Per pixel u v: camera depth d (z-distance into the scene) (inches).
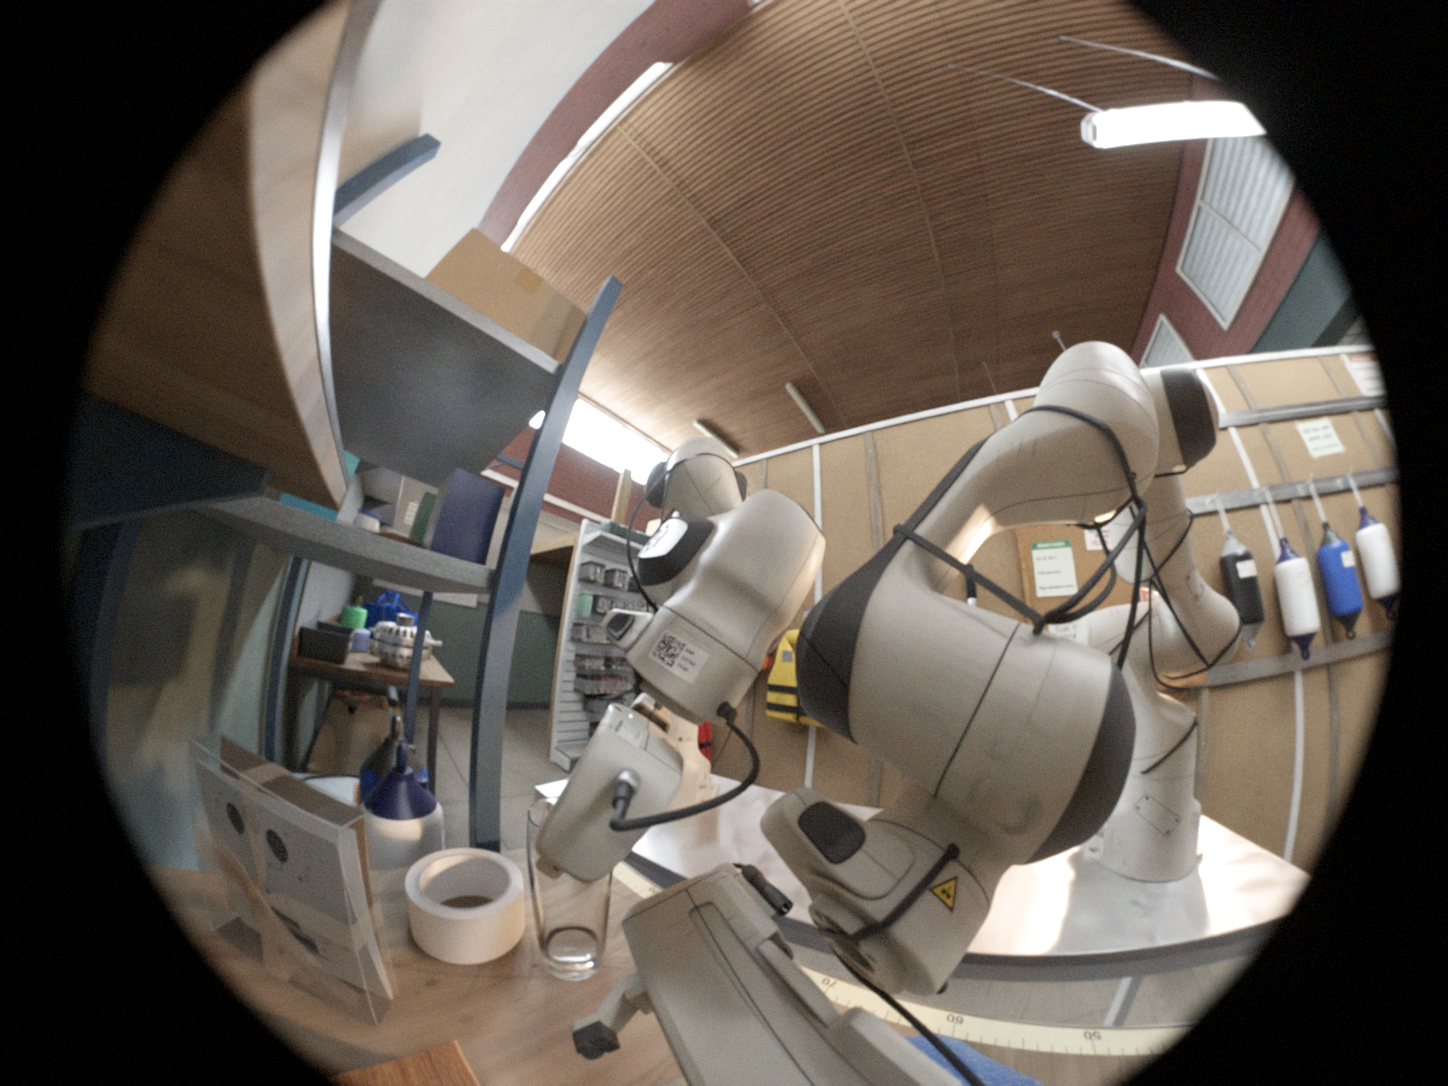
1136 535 10.33
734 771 56.29
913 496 52.54
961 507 7.59
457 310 14.28
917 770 4.69
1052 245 74.65
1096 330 98.95
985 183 64.64
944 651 4.90
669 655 8.01
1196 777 15.68
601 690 104.21
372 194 8.32
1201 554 22.62
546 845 4.36
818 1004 2.51
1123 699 2.93
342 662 33.54
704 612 8.52
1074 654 3.75
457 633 126.67
